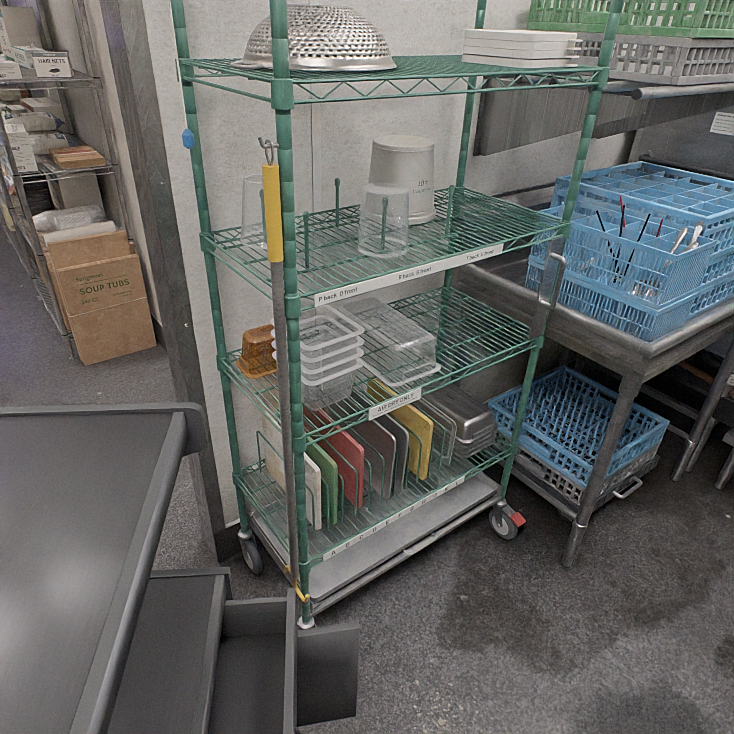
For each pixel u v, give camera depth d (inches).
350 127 57.55
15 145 98.16
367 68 37.73
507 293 71.29
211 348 59.89
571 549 75.51
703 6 49.54
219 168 51.33
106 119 102.06
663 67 53.54
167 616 38.44
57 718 18.58
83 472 28.34
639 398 113.04
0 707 18.81
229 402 61.31
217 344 57.20
